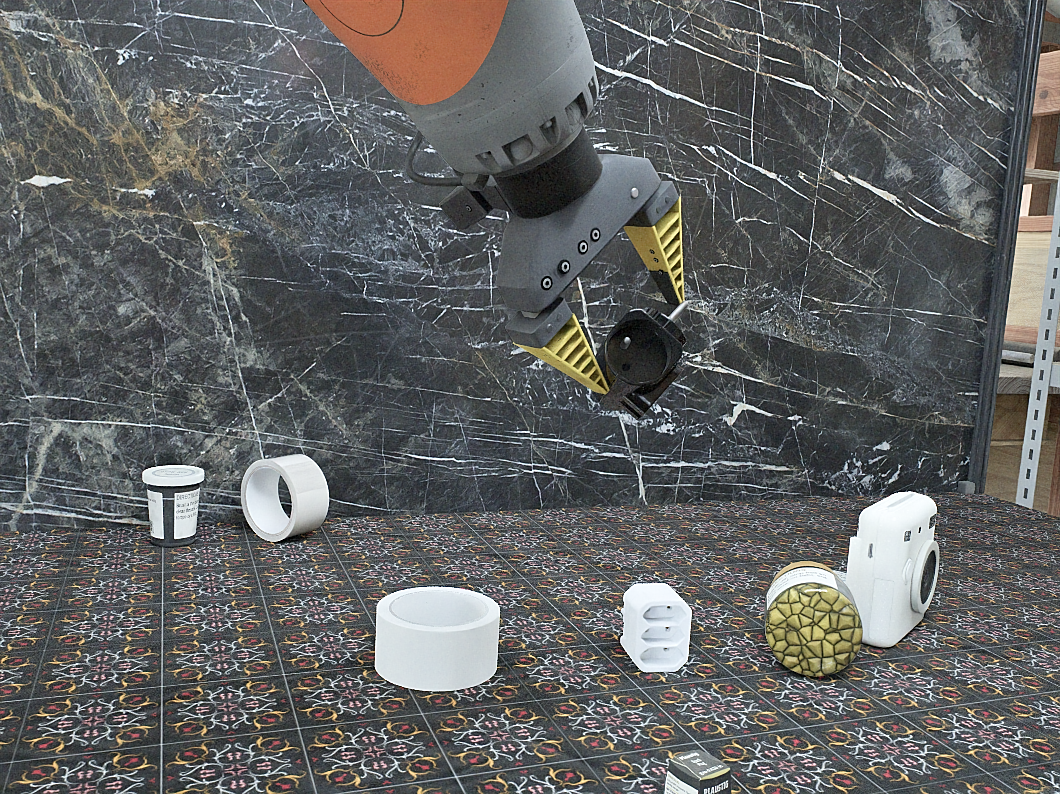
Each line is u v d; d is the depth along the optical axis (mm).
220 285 1114
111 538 1070
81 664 754
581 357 591
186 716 681
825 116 1363
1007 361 2282
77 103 1034
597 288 1281
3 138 1015
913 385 1493
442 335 1216
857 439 1471
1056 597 1053
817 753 680
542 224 537
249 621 859
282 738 659
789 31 1322
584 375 588
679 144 1290
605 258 1278
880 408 1477
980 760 683
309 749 646
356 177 1149
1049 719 755
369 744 657
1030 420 1828
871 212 1416
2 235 1029
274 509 1137
